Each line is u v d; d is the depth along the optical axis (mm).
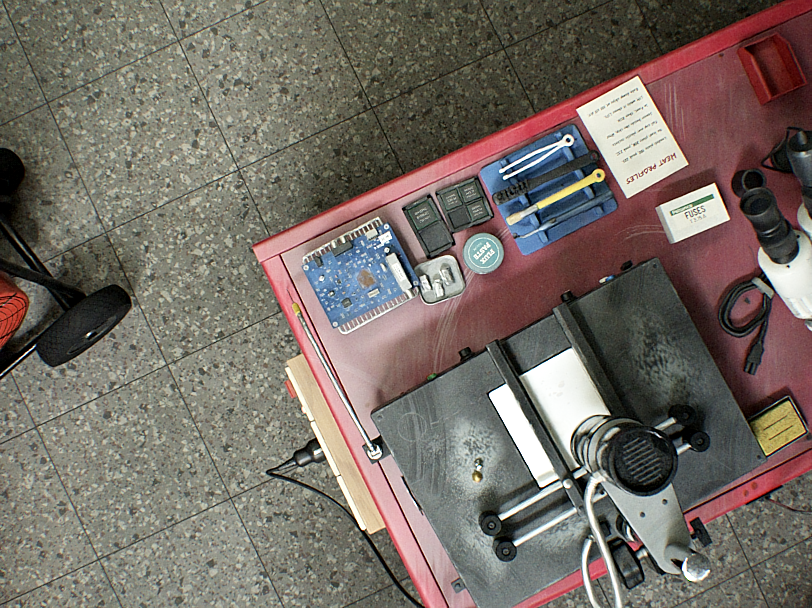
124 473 2395
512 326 1629
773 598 2430
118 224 2412
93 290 2405
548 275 1633
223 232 2418
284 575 2398
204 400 2405
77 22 2423
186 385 2405
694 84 1649
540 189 1632
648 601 2421
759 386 1637
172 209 2416
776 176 1649
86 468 2392
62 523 2387
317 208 2426
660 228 1640
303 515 2404
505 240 1632
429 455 1524
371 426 1617
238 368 2410
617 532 1529
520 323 1629
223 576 2394
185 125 2423
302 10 2440
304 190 2427
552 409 1532
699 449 1495
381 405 1580
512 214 1611
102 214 2411
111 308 2231
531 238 1630
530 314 1630
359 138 2434
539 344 1534
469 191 1628
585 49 2457
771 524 2435
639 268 1541
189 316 2410
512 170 1632
